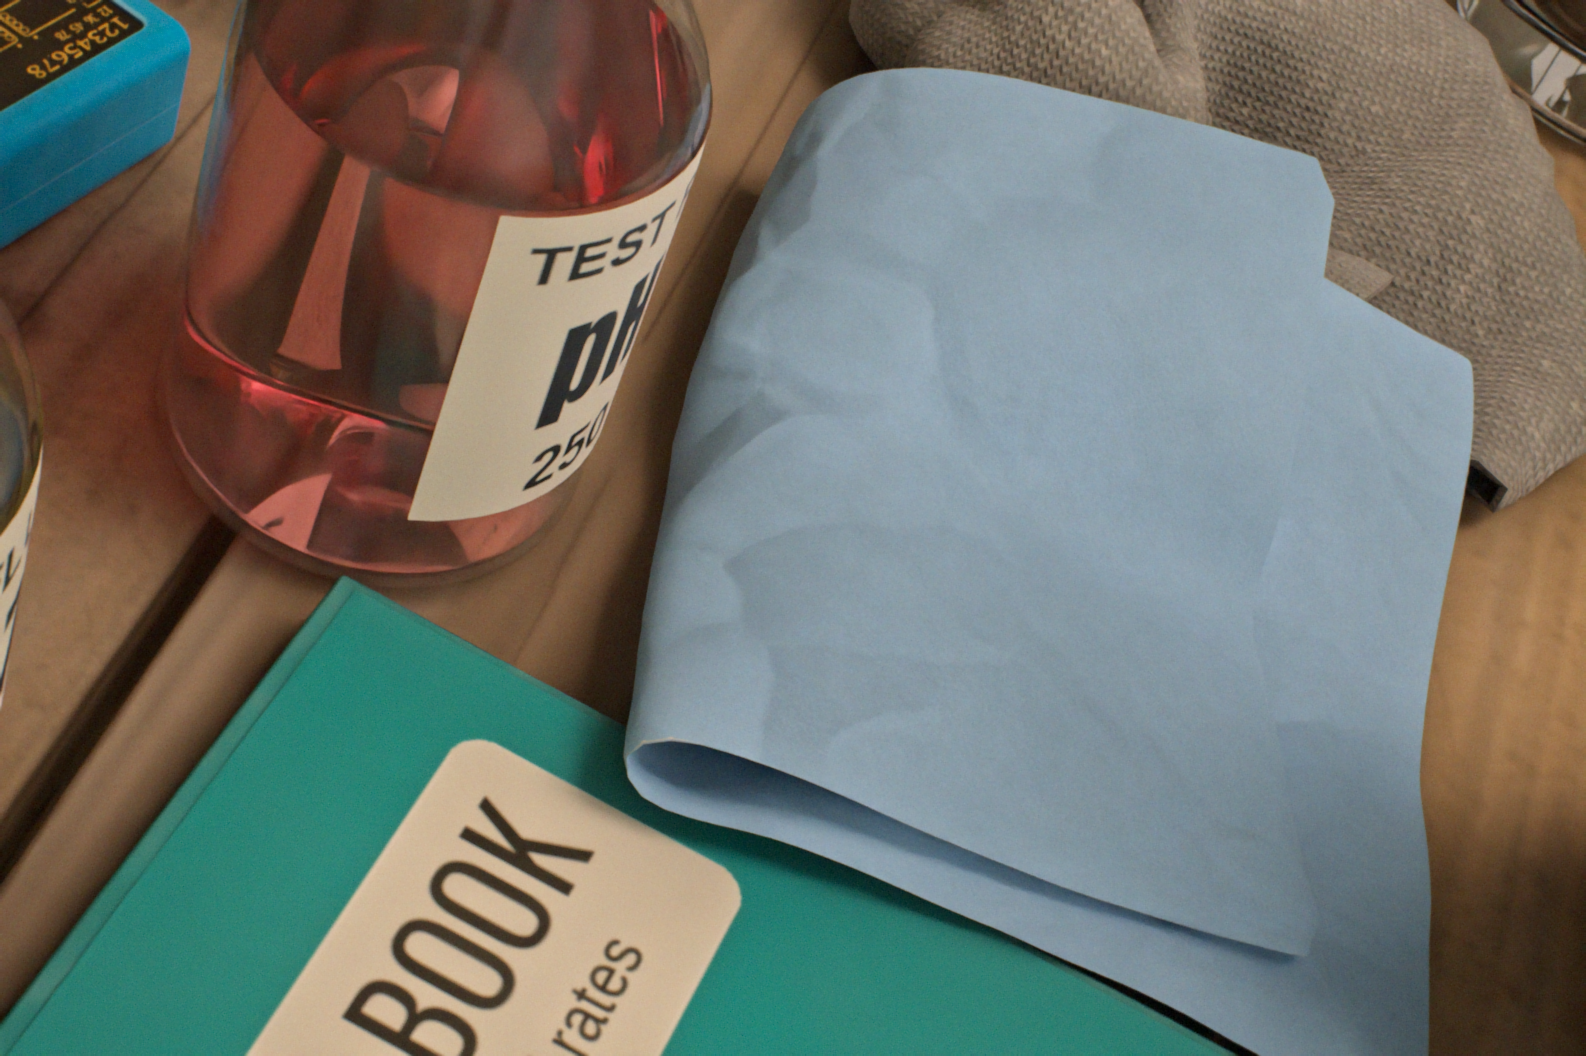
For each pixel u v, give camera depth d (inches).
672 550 15.14
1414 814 16.30
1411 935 15.49
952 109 17.23
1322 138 19.21
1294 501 17.07
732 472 15.45
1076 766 14.78
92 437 15.25
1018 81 17.47
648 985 13.41
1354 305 17.64
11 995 12.88
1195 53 18.43
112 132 16.08
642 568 15.83
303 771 13.61
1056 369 16.48
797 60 19.36
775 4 19.71
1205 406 16.74
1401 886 15.72
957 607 15.01
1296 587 16.95
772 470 15.35
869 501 15.28
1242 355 16.91
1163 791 14.97
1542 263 18.75
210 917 12.91
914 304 16.32
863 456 15.56
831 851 14.03
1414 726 16.82
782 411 15.78
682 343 17.14
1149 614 16.10
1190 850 14.84
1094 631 15.50
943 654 14.78
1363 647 16.96
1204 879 14.77
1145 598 16.28
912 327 16.27
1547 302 18.72
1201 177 17.27
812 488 15.25
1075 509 16.44
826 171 17.04
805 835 14.02
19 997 12.89
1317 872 15.57
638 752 14.02
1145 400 16.63
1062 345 16.52
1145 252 16.93
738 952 13.69
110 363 15.65
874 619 14.71
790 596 14.66
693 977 13.52
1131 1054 14.01
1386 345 17.62
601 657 15.31
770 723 13.97
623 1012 13.26
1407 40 19.44
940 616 14.92
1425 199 18.73
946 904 14.13
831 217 16.72
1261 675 16.39
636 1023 13.25
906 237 16.57
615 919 13.60
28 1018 12.30
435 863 13.49
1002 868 14.44
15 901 13.21
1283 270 17.20
